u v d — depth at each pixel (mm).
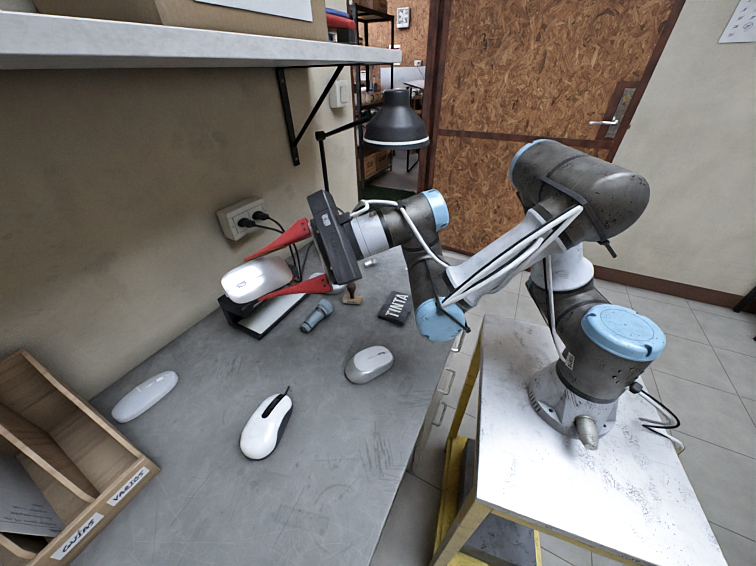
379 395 536
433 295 356
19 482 396
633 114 1381
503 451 437
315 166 954
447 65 1691
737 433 1146
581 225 282
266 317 698
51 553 334
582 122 1501
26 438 368
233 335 669
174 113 545
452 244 2319
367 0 2868
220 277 736
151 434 486
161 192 562
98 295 513
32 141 397
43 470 433
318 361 603
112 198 495
